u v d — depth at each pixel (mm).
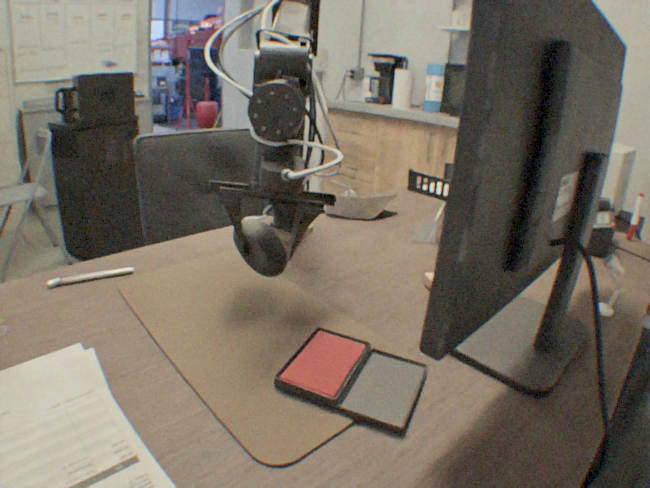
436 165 2137
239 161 1243
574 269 438
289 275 674
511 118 263
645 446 493
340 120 2517
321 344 477
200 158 1162
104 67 3176
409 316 578
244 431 363
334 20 3116
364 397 413
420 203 1109
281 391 418
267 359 466
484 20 221
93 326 496
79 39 2929
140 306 545
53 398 365
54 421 337
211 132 1172
